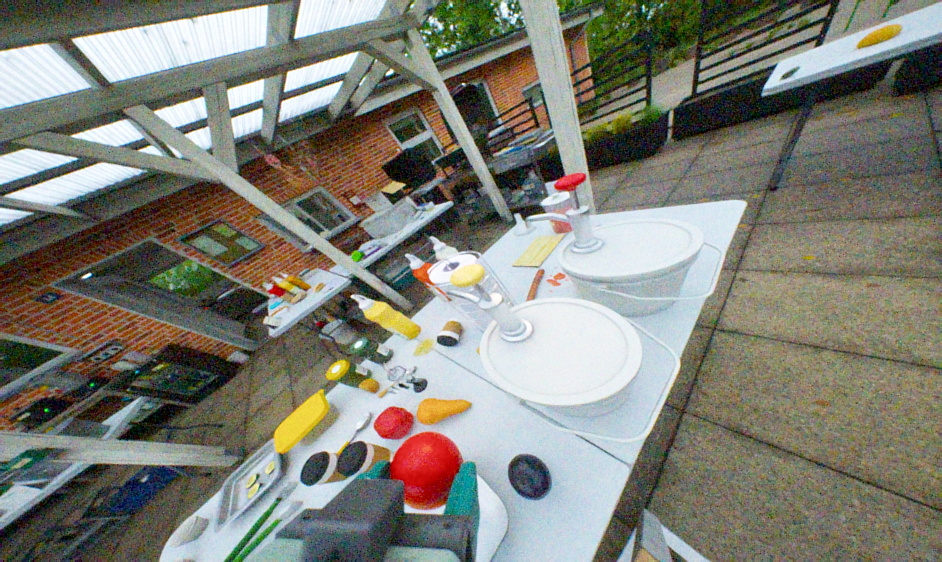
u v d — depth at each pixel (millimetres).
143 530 1570
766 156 1704
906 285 817
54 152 964
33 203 1585
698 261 526
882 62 921
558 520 311
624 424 359
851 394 685
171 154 1730
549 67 1020
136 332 2736
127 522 1711
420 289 2582
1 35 688
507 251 978
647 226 445
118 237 2490
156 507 1696
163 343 2897
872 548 509
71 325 2446
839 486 582
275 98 1799
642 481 735
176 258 5498
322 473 434
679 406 836
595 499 311
